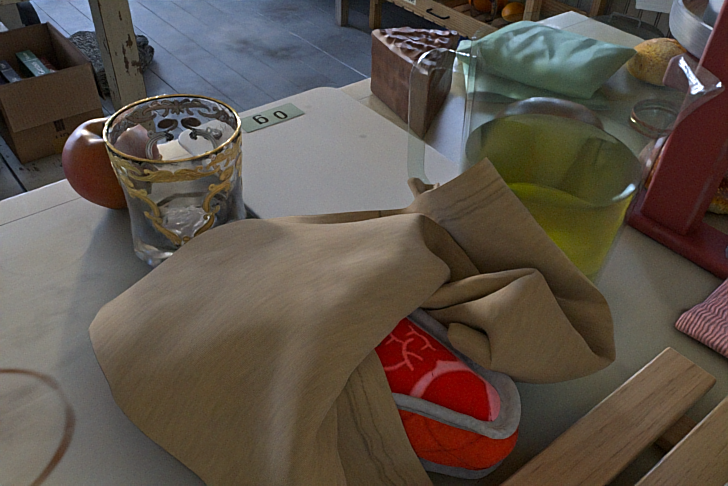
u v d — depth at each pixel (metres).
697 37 0.458
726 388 0.397
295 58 2.764
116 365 0.328
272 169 0.526
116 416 0.368
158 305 0.342
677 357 0.388
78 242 0.479
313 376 0.283
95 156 0.459
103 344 0.339
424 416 0.319
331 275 0.325
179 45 2.823
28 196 0.518
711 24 0.480
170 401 0.312
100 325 0.351
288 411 0.280
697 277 0.472
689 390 0.370
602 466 0.332
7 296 0.436
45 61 1.840
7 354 0.399
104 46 1.568
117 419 0.367
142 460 0.348
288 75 2.644
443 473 0.344
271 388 0.291
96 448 0.353
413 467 0.332
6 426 0.361
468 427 0.309
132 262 0.465
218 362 0.305
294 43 2.876
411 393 0.321
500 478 0.347
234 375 0.301
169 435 0.316
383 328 0.312
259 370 0.297
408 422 0.320
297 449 0.272
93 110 1.770
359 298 0.312
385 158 0.544
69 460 0.347
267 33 2.947
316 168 0.529
